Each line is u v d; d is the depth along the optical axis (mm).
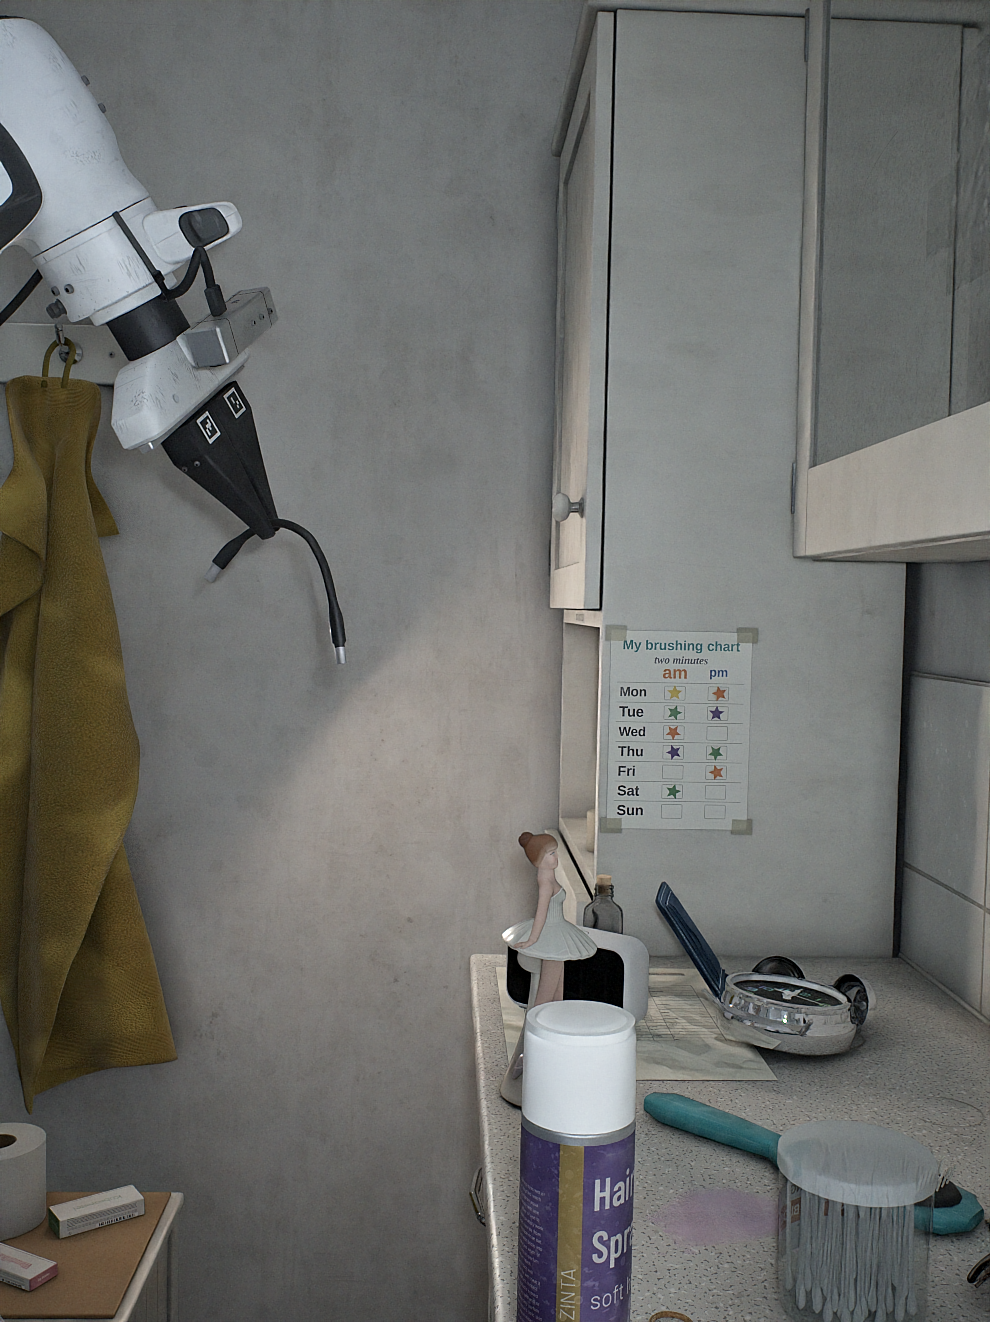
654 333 1289
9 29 736
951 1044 1057
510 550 1739
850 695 1315
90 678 1574
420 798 1749
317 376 1717
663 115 1279
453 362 1724
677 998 1166
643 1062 999
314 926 1750
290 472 1721
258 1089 1757
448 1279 1782
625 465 1293
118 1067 1670
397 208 1711
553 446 1711
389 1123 1768
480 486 1733
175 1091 1752
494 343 1726
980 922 1136
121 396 805
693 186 1284
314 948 1752
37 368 1682
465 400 1727
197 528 1719
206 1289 1767
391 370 1721
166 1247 1563
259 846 1742
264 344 1712
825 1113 906
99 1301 1334
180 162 1696
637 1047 1033
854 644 1312
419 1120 1769
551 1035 520
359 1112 1765
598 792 1308
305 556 1727
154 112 1691
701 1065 995
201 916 1743
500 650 1745
